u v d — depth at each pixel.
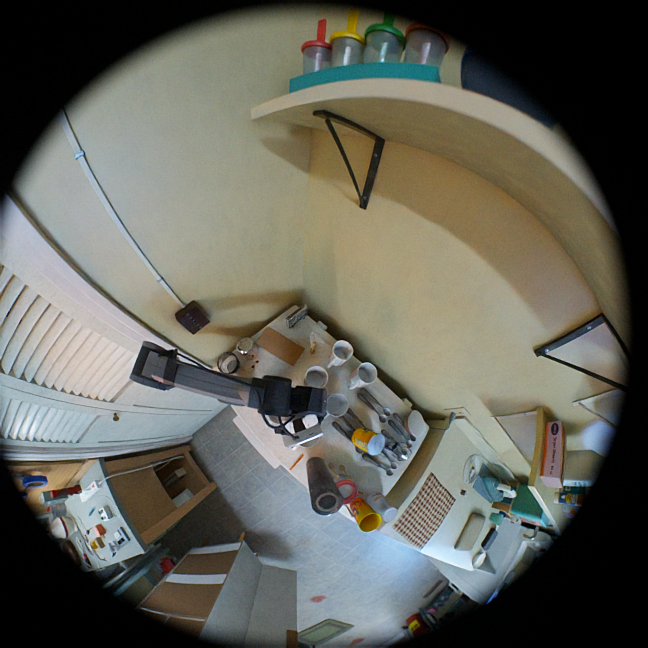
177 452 0.794
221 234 0.314
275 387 0.239
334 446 0.466
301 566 0.420
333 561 0.452
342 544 0.568
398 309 0.441
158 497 0.355
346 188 0.299
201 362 0.566
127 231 0.142
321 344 0.672
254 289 0.556
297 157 0.266
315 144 0.241
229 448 1.034
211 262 0.349
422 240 0.259
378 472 0.405
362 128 0.115
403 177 0.192
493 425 0.273
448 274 0.255
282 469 0.985
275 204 0.354
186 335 0.432
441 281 0.279
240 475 0.918
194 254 0.296
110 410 0.272
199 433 1.060
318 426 0.290
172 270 0.275
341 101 0.052
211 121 0.100
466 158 0.066
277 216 0.392
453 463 0.343
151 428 0.539
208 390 0.211
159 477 0.660
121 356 0.267
